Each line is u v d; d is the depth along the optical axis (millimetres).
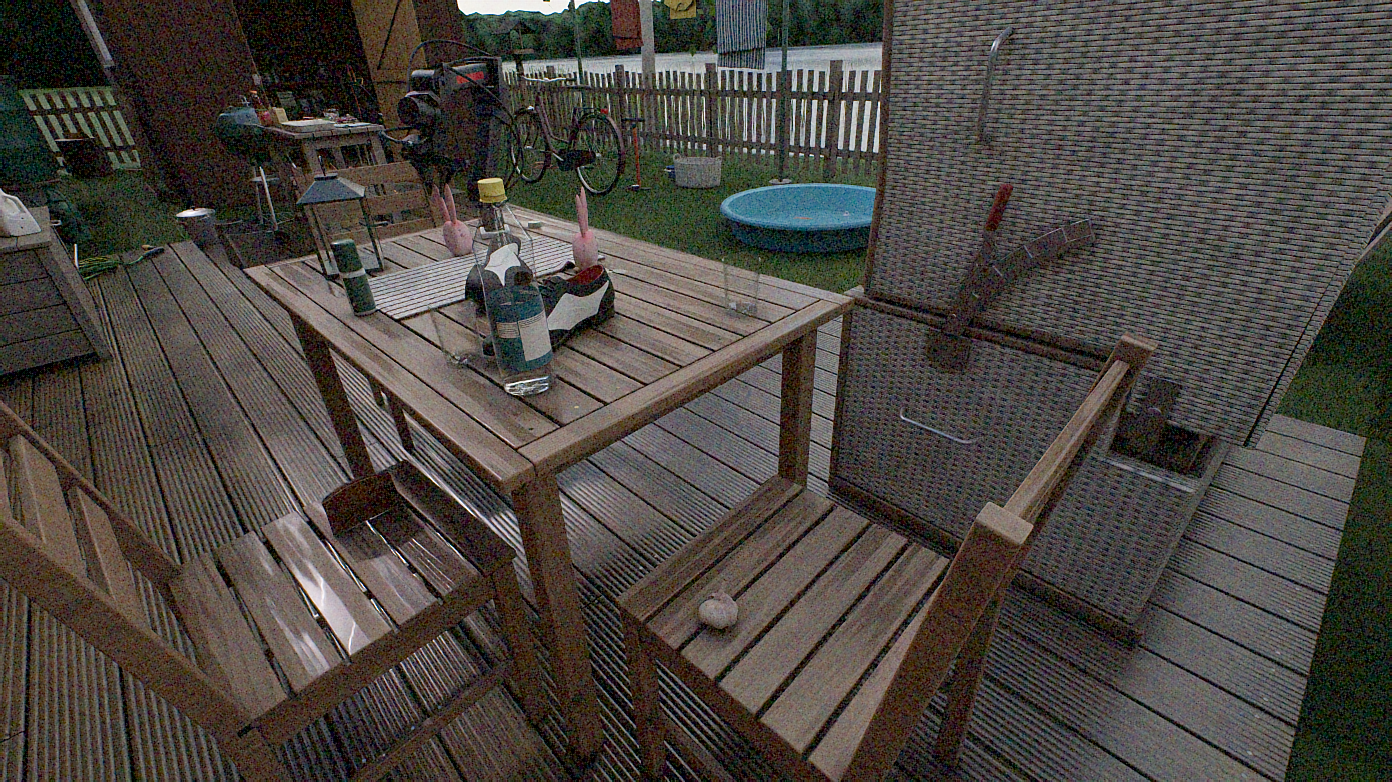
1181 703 1230
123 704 1340
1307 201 908
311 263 1595
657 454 2045
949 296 1357
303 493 1945
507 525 1768
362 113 9122
